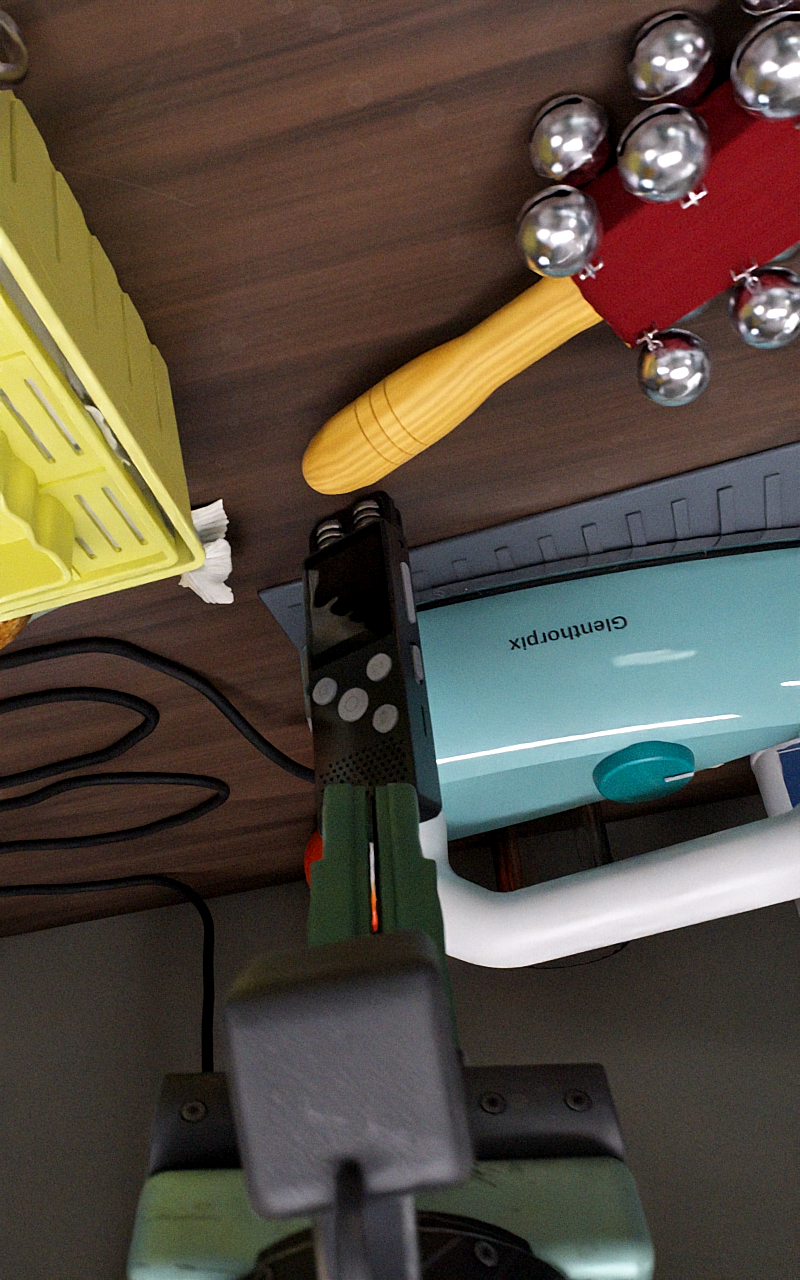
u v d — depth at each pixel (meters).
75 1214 0.634
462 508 0.417
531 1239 0.166
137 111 0.275
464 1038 0.636
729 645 0.421
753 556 0.437
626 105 0.288
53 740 0.529
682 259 0.287
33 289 0.228
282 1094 0.109
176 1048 0.672
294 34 0.264
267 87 0.274
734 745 0.433
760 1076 0.591
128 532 0.296
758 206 0.276
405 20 0.264
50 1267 0.621
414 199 0.304
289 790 0.600
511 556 0.439
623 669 0.422
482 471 0.401
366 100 0.279
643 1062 0.608
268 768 0.576
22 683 0.485
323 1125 0.109
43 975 0.719
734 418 0.391
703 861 0.398
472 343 0.314
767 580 0.431
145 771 0.565
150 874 0.676
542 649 0.428
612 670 0.422
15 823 0.598
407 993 0.111
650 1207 0.570
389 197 0.303
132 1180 0.636
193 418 0.364
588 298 0.294
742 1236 0.554
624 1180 0.176
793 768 0.575
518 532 0.428
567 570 0.439
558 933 0.405
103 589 0.311
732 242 0.284
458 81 0.278
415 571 0.442
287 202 0.301
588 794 0.457
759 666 0.420
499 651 0.431
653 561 0.439
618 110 0.289
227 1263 0.162
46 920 0.721
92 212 0.297
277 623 0.467
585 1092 0.192
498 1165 0.178
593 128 0.273
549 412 0.379
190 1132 0.182
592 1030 0.623
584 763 0.432
